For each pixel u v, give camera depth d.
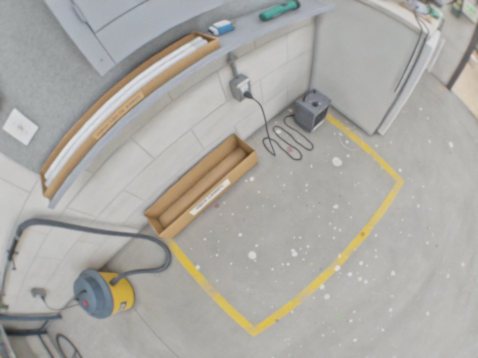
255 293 1.004
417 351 0.578
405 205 1.014
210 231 1.154
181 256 1.127
